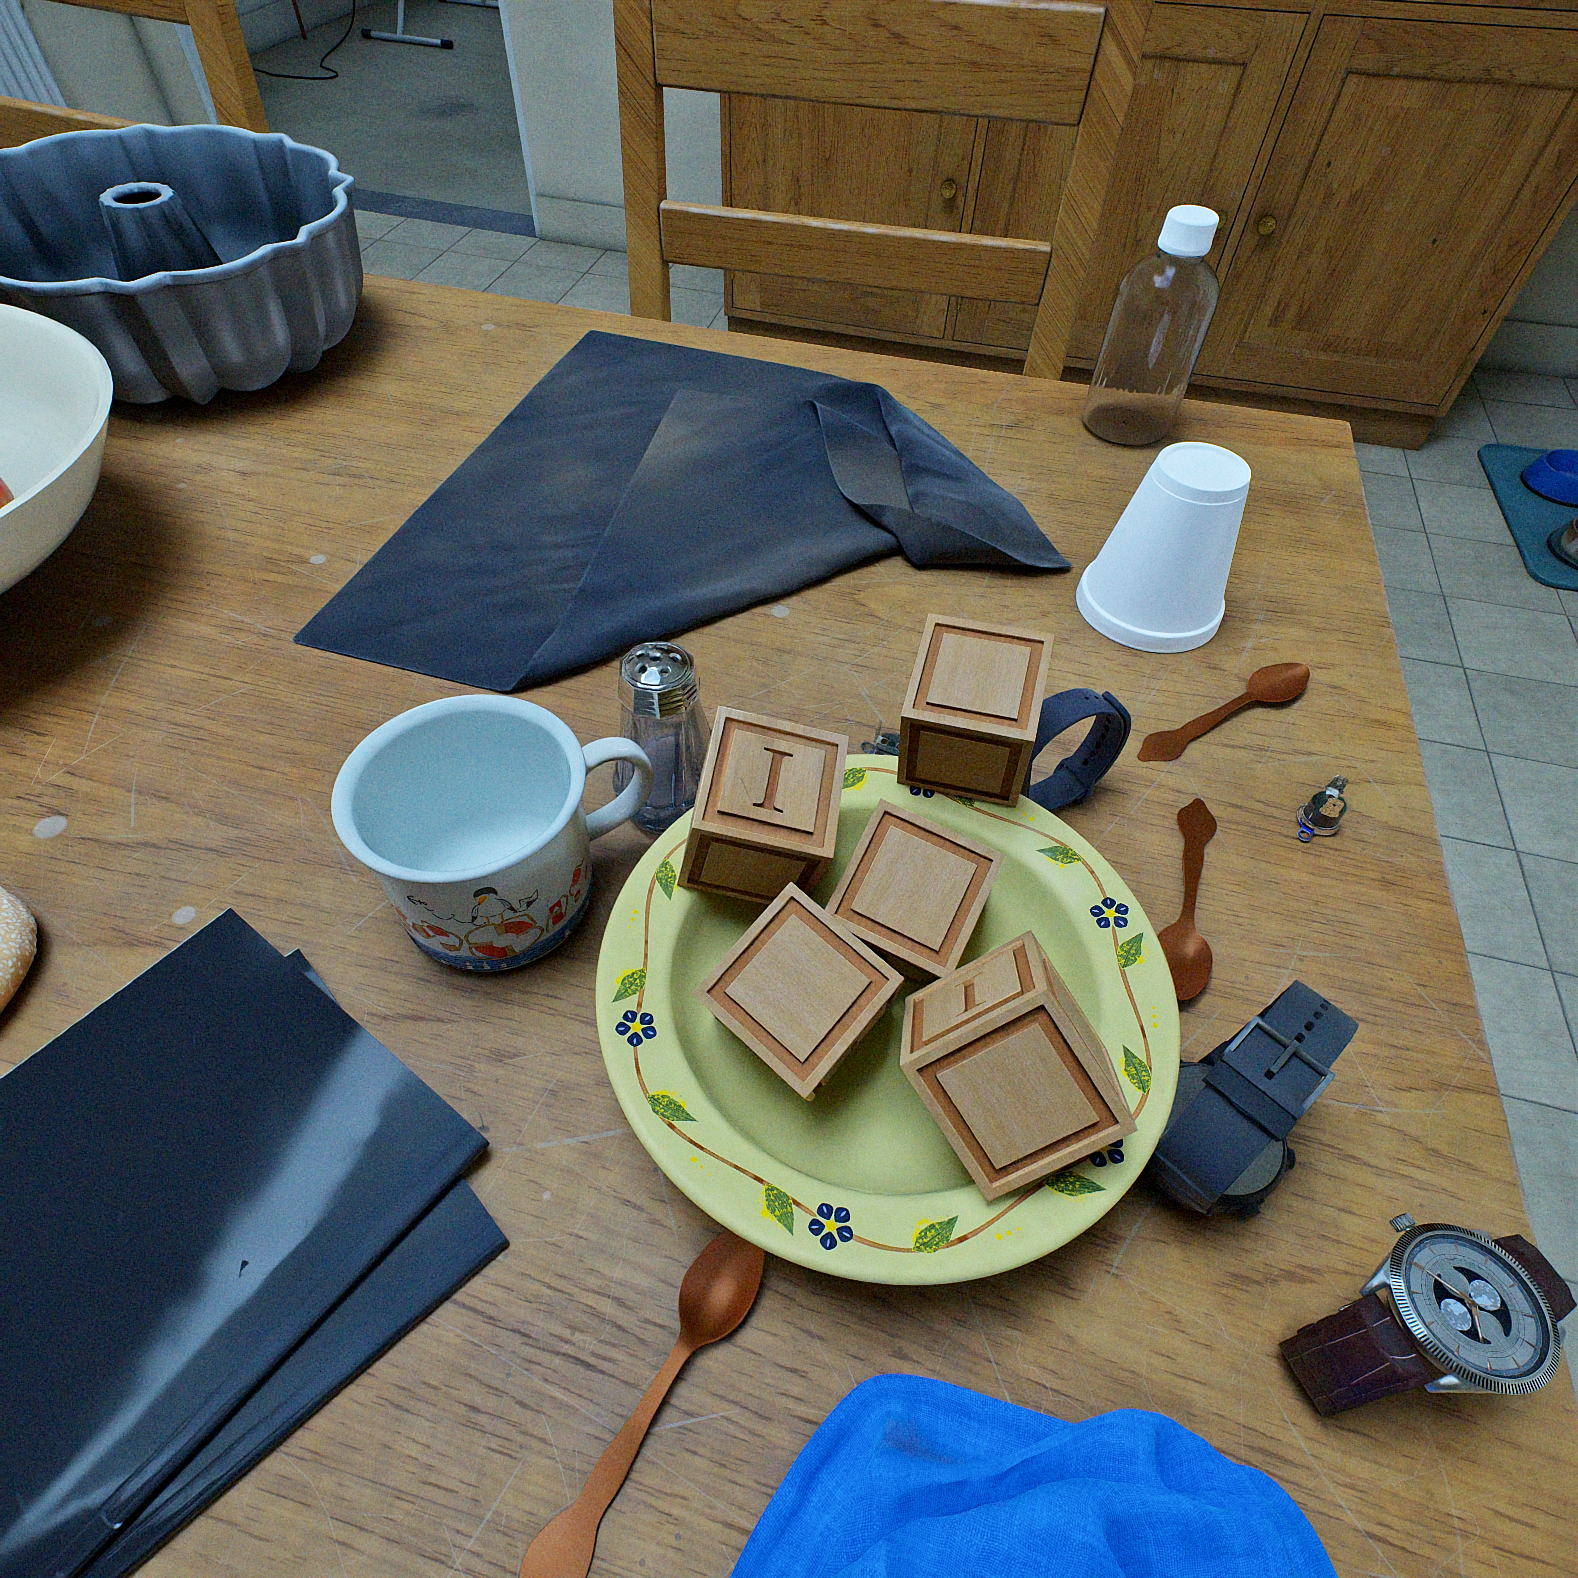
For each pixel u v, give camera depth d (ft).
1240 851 1.446
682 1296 1.020
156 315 1.917
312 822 1.432
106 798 1.450
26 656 1.640
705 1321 1.015
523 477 2.028
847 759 1.323
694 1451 0.950
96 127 3.183
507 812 1.396
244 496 1.957
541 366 2.344
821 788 1.119
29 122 3.249
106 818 1.426
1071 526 1.977
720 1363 0.998
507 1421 0.962
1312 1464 0.961
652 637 1.691
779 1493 0.922
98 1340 0.966
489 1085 1.180
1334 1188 1.132
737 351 2.425
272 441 2.091
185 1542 0.901
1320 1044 0.988
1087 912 1.185
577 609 1.752
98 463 1.622
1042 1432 0.964
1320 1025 1.004
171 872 1.368
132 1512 0.892
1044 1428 0.966
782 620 1.761
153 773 1.484
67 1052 1.143
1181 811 1.487
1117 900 1.188
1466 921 4.374
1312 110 5.680
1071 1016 0.941
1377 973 1.319
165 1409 0.934
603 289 8.341
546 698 1.614
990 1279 1.056
